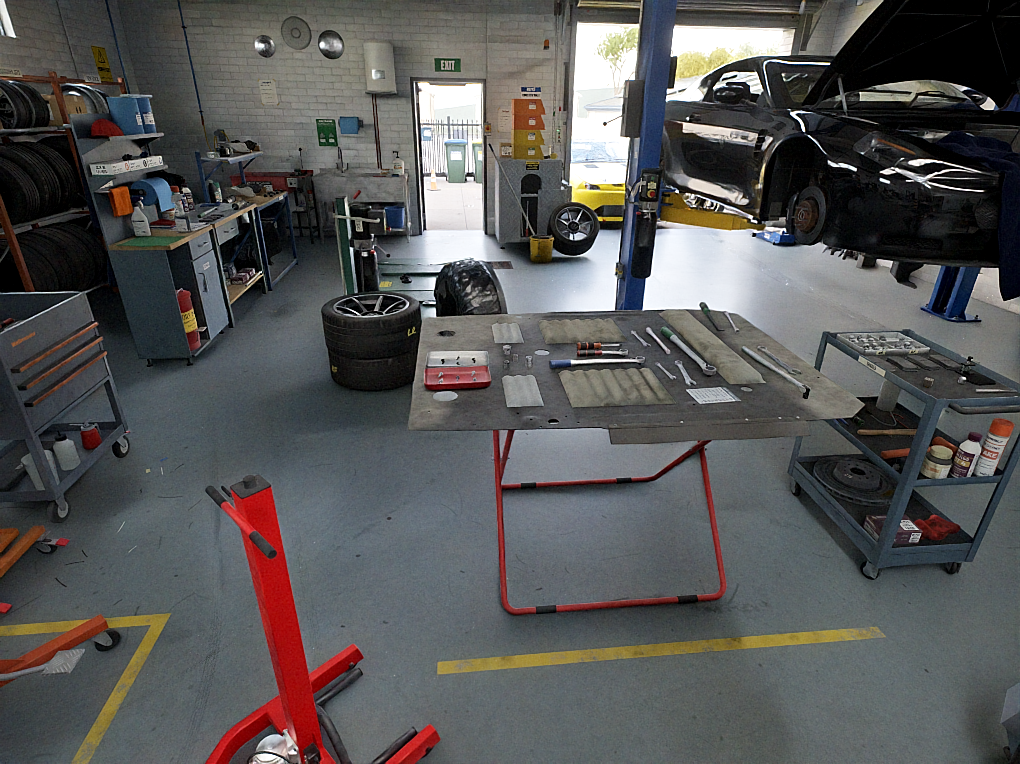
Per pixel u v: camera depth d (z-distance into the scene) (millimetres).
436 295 4167
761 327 5293
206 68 7691
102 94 6125
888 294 6315
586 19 7874
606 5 7579
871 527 2439
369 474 3090
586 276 6826
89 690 1940
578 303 5871
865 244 3212
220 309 4806
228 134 8043
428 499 2900
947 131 3758
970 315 5627
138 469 3104
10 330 2372
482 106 8332
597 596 2339
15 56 5556
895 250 3138
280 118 8028
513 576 2432
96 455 2904
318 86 7915
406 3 7623
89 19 6719
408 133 8280
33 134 5208
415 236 8789
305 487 2977
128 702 1902
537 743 1796
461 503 2875
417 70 7960
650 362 2226
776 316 5584
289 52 7713
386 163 8419
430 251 7891
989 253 3043
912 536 2388
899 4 3171
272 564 1371
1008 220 2902
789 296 6197
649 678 2006
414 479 3054
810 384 2066
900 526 2404
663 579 2429
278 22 7561
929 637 2184
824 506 2691
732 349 2360
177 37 7515
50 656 1918
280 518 2752
